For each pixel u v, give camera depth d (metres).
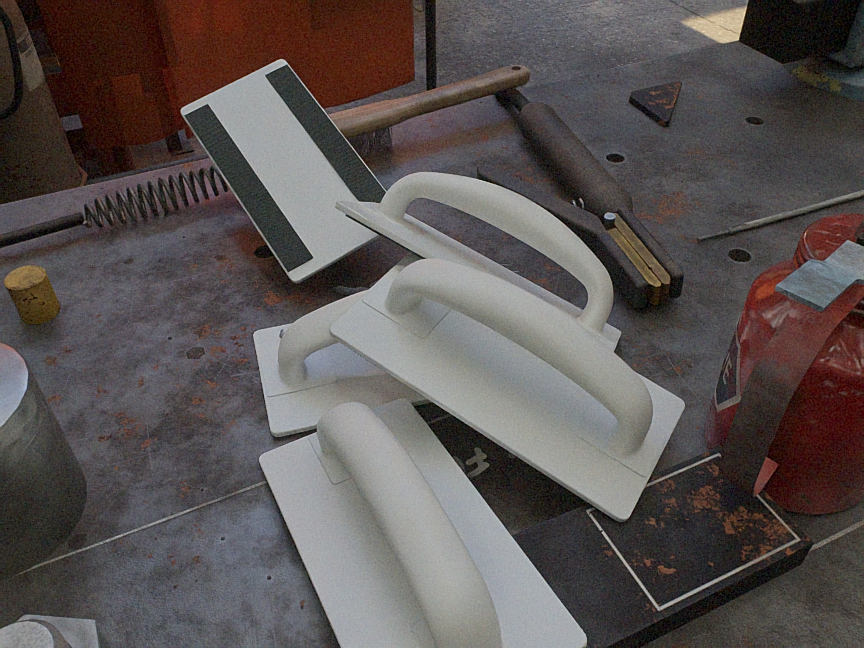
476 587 0.295
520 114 0.666
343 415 0.371
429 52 1.916
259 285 0.529
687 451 0.419
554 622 0.314
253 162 0.546
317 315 0.439
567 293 0.520
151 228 0.581
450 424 0.435
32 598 0.358
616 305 0.511
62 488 0.372
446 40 3.126
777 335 0.301
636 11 3.348
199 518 0.390
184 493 0.401
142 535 0.383
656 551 0.352
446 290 0.385
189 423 0.437
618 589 0.339
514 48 3.060
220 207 0.602
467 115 0.714
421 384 0.390
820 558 0.370
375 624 0.321
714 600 0.343
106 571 0.368
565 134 0.618
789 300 0.347
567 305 0.482
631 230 0.532
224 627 0.347
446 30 3.204
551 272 0.537
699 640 0.341
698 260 0.546
